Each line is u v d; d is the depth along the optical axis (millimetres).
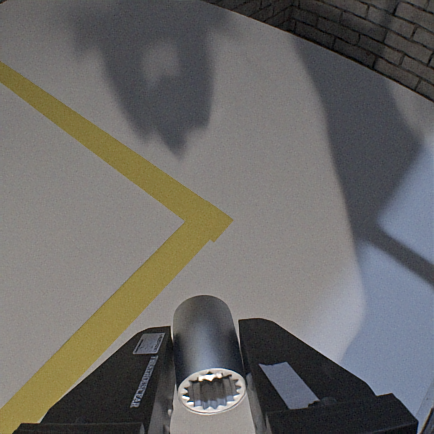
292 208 299
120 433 71
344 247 277
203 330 134
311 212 297
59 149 347
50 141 354
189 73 408
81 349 239
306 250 277
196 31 465
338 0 1737
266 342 123
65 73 423
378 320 243
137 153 339
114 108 378
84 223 297
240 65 415
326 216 294
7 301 259
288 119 360
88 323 249
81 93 397
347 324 243
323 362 104
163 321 250
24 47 471
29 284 267
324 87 390
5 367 230
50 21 513
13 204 311
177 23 480
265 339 125
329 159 329
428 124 356
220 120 361
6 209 308
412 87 1783
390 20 1608
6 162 341
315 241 281
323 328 243
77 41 467
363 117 361
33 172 331
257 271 269
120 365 115
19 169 335
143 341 132
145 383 102
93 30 483
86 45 459
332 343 236
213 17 488
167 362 125
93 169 330
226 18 485
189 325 139
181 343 134
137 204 306
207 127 356
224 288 262
